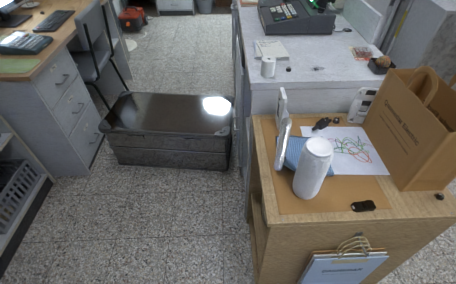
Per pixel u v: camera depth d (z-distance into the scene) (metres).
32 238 1.422
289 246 0.738
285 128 0.626
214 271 1.306
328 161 0.567
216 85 2.515
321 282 0.889
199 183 1.690
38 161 1.538
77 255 1.359
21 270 1.304
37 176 1.554
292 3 1.214
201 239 1.424
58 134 1.458
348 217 0.645
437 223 0.674
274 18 1.127
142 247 1.391
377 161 0.775
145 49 3.052
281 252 0.767
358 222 0.649
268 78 0.879
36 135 1.456
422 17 1.773
